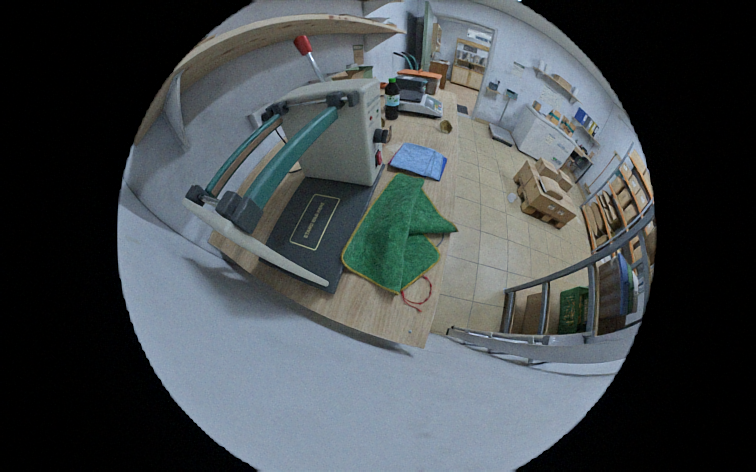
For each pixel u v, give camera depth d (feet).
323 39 1.144
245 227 0.332
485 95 6.230
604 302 0.697
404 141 1.831
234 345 0.270
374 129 1.006
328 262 1.098
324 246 1.150
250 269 1.144
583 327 1.444
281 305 1.082
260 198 0.444
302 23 0.370
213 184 0.480
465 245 4.377
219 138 0.851
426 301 1.058
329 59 1.578
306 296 1.070
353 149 1.039
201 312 0.270
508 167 6.009
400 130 1.958
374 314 1.026
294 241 1.169
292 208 1.307
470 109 8.991
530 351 0.781
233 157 0.550
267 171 0.449
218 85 0.468
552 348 0.570
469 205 4.982
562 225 4.333
